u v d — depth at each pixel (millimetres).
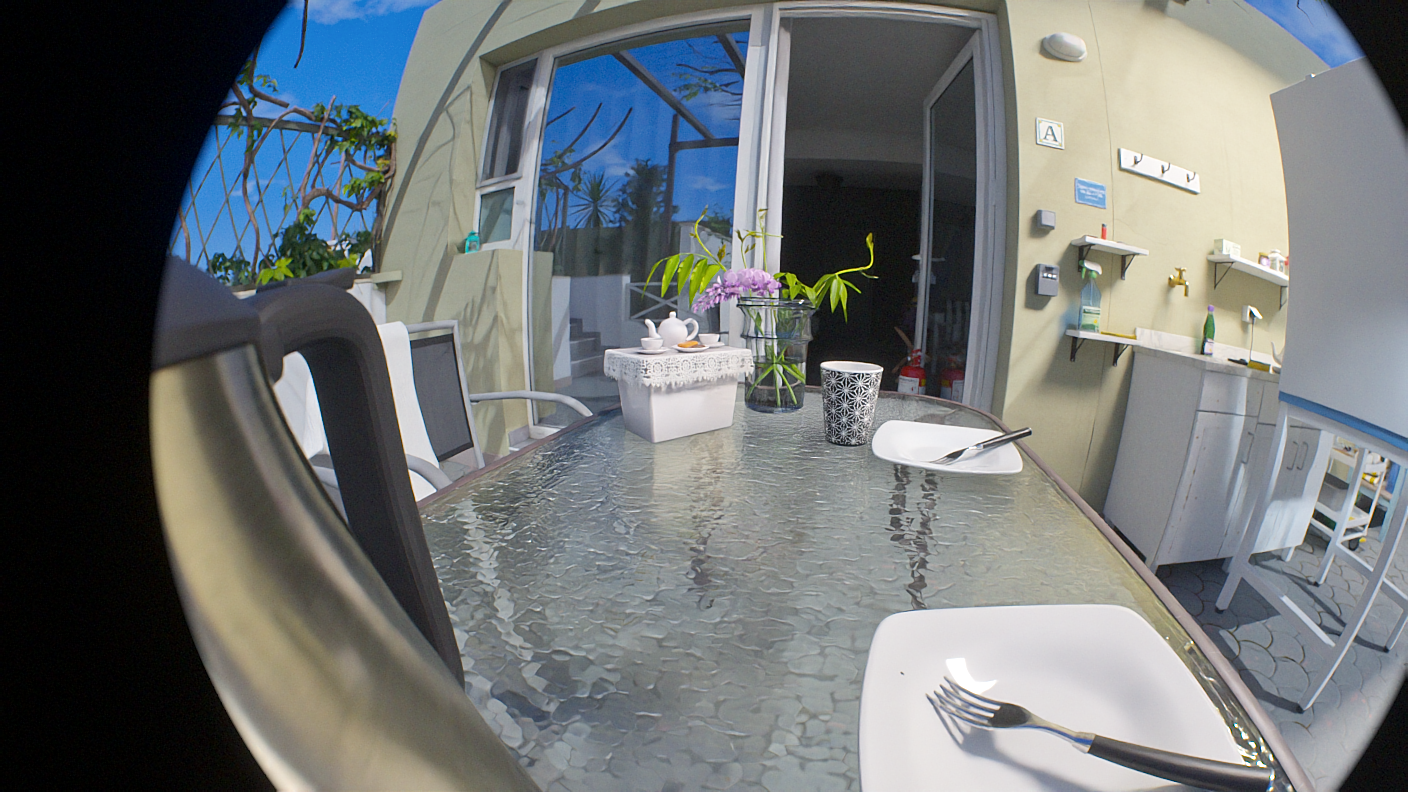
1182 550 1231
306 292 63
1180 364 1239
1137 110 1315
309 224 1246
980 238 1815
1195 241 1408
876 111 3689
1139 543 1388
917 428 650
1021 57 1348
